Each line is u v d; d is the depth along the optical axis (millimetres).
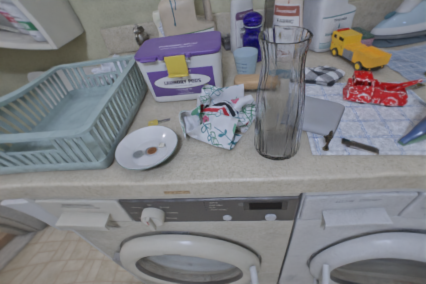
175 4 596
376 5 721
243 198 452
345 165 368
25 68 958
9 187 420
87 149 378
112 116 437
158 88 537
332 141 403
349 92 460
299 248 629
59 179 416
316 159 385
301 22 609
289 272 797
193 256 571
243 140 438
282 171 374
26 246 1310
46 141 505
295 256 676
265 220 507
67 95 621
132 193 413
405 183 359
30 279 1184
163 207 486
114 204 489
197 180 381
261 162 393
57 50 891
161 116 528
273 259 700
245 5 648
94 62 570
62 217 523
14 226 1293
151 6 768
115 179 402
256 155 406
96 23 812
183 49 484
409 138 369
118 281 1102
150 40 556
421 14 649
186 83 526
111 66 728
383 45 670
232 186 383
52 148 483
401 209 455
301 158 390
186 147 442
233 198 455
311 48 687
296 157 393
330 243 621
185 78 516
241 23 673
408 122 416
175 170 402
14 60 938
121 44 849
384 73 561
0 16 829
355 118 441
